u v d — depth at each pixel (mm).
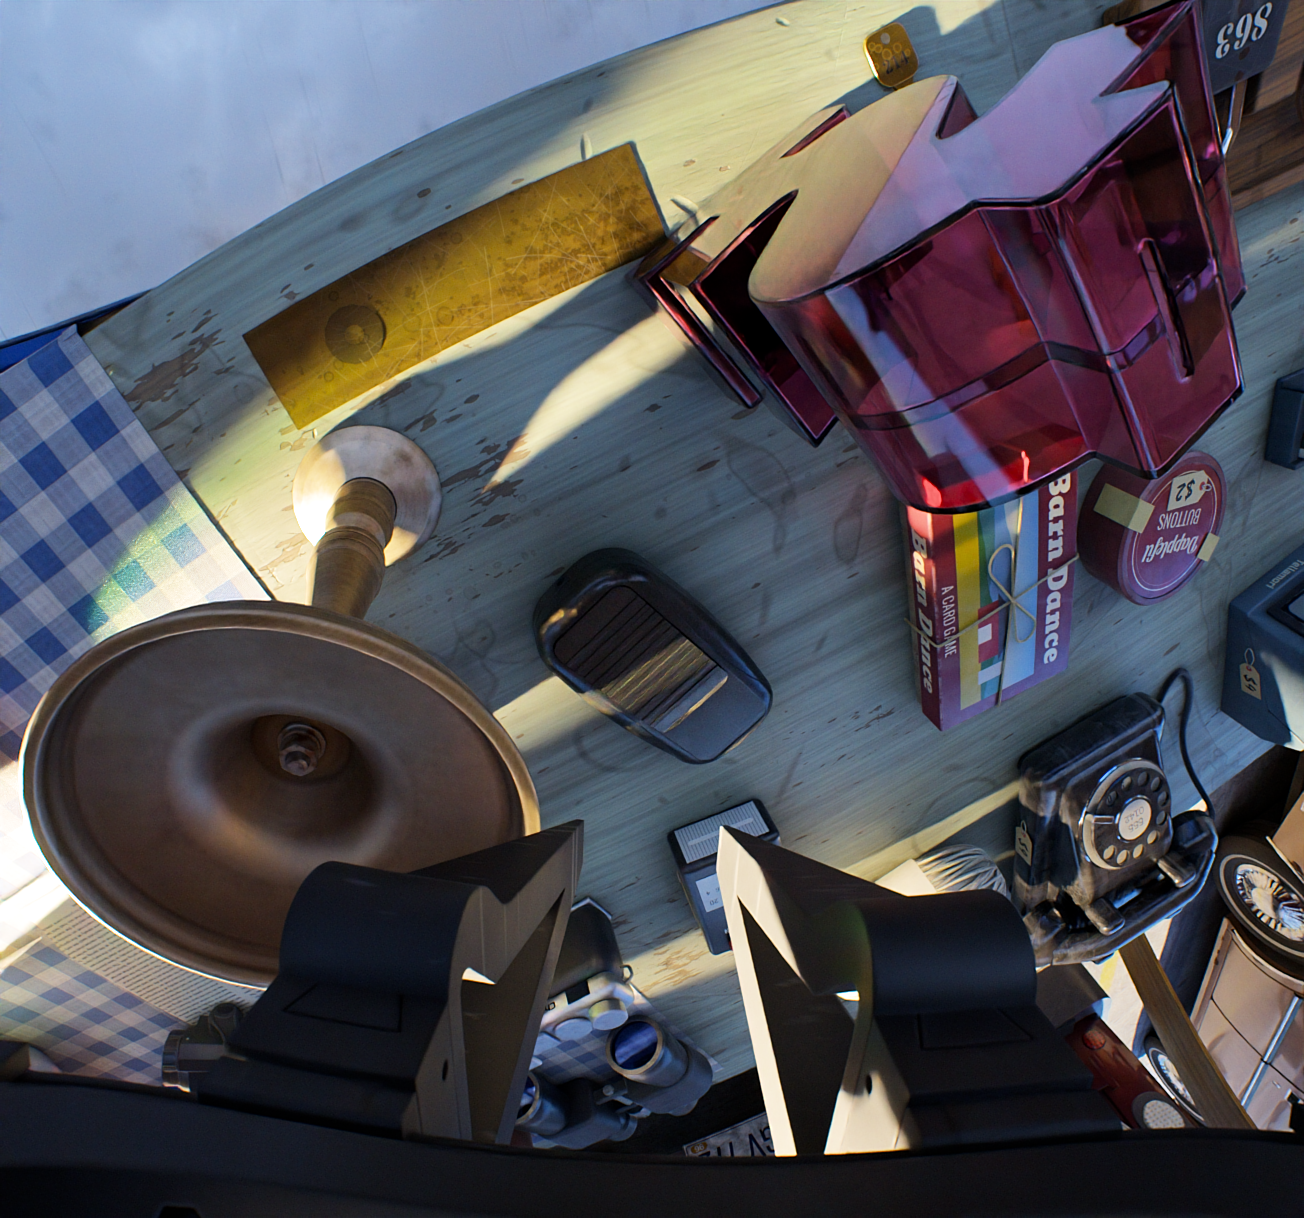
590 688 330
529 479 304
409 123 295
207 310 235
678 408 307
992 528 344
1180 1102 3756
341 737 149
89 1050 404
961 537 341
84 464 245
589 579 307
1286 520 470
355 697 121
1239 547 465
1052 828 485
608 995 380
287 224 230
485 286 262
